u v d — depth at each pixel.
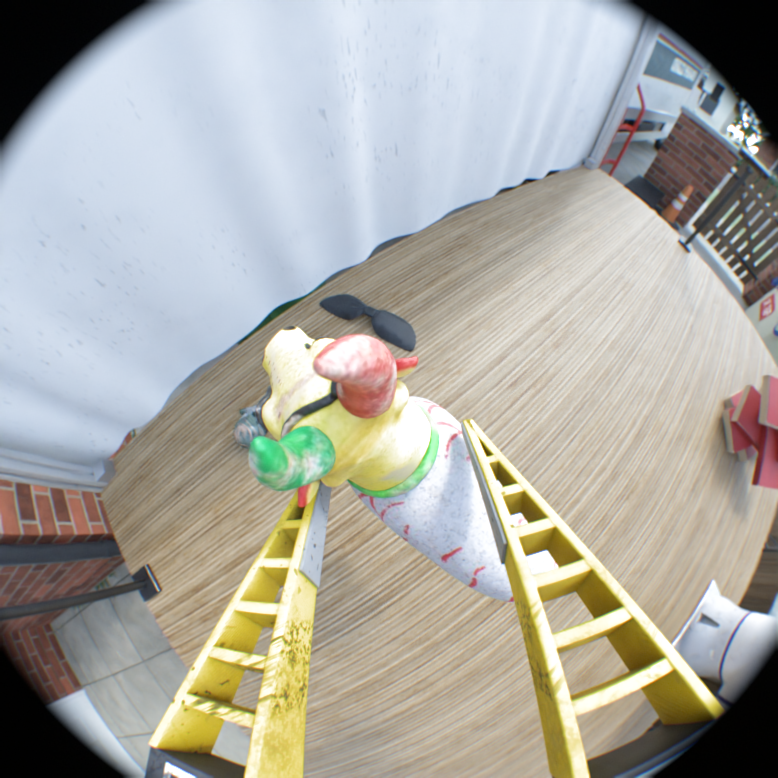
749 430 0.357
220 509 0.429
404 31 0.198
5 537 0.307
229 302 0.442
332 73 0.218
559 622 0.351
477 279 0.557
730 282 1.534
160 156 0.195
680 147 1.210
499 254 0.580
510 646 0.345
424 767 0.257
